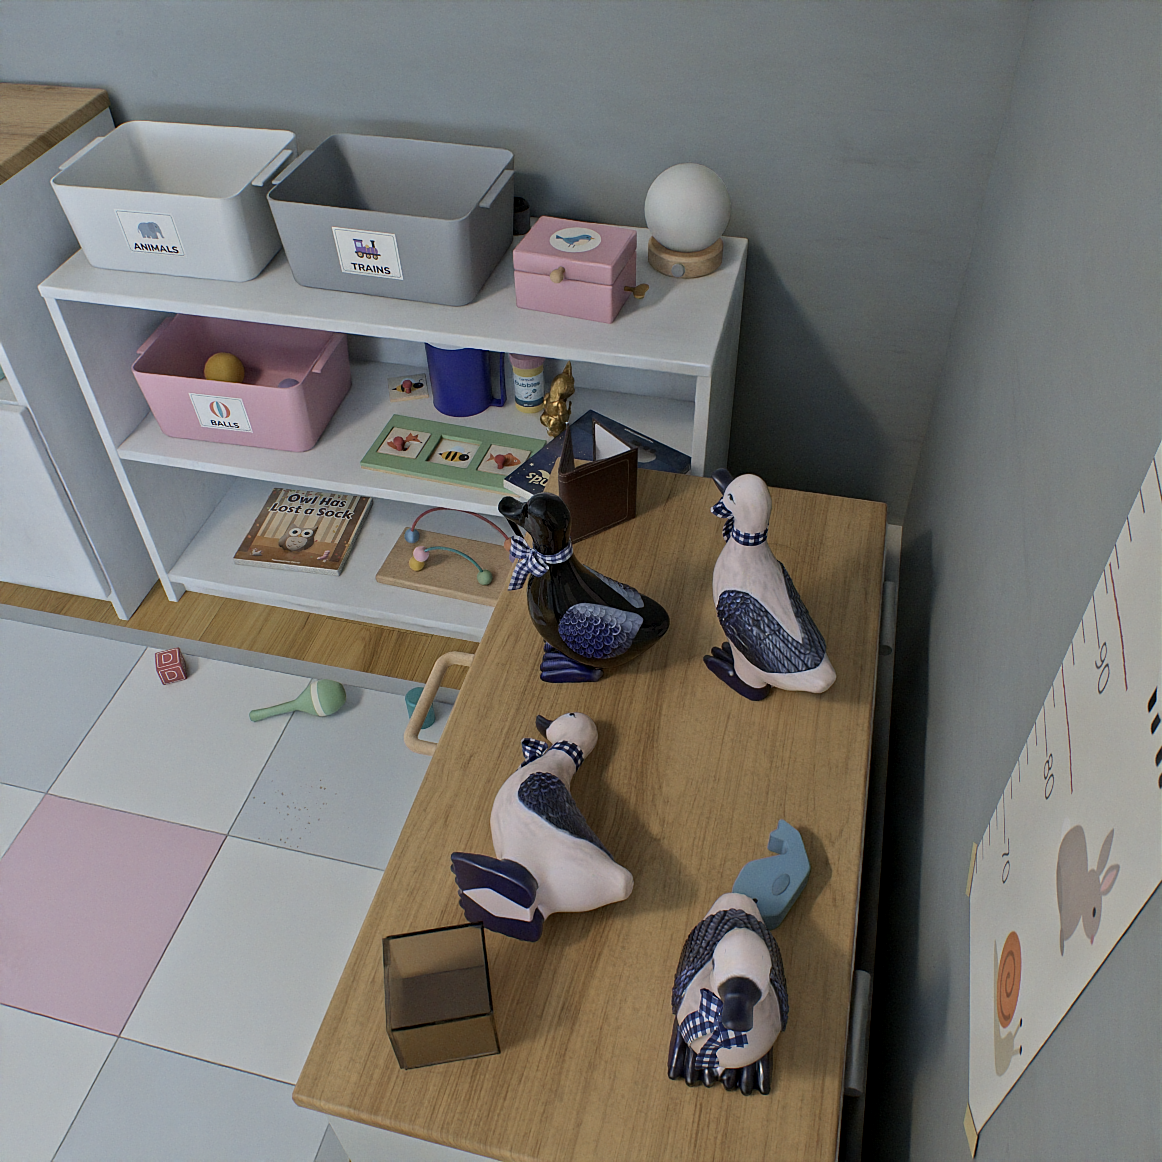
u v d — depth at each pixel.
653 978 0.895
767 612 1.036
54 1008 1.365
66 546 1.714
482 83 1.457
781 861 0.939
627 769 1.044
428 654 1.789
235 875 1.497
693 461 1.389
